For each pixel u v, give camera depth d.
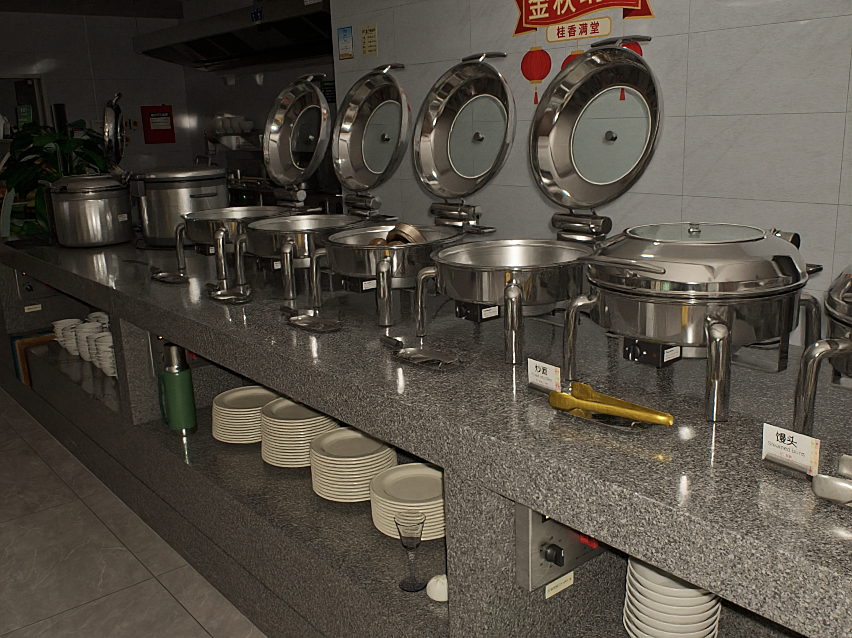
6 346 4.522
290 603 2.242
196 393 3.161
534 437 1.440
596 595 1.787
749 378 1.704
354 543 2.128
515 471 1.416
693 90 3.074
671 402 1.584
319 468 2.338
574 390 1.592
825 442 1.372
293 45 7.497
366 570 1.999
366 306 2.484
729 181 3.030
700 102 3.061
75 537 3.052
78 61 9.692
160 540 3.005
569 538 1.619
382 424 1.715
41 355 4.011
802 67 2.748
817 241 2.818
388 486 2.199
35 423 4.252
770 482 1.236
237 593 2.533
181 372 2.853
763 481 1.240
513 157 3.856
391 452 2.378
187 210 3.768
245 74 9.142
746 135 2.945
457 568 1.603
